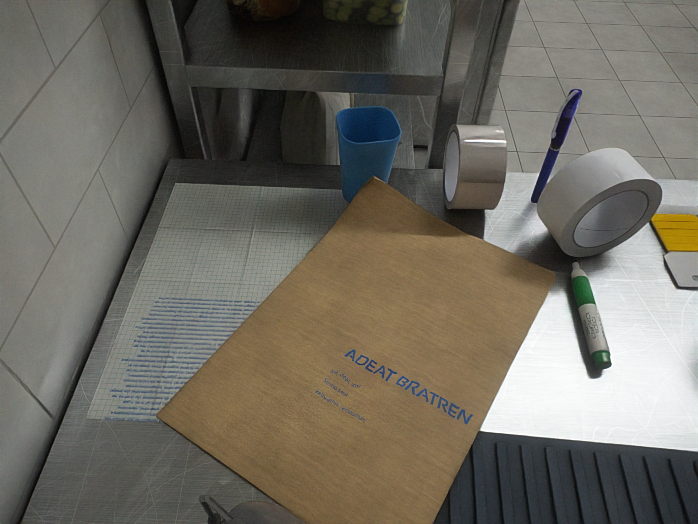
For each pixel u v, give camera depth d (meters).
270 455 0.413
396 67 0.627
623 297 0.534
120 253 0.547
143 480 0.405
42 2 0.396
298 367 0.465
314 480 0.402
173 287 0.528
